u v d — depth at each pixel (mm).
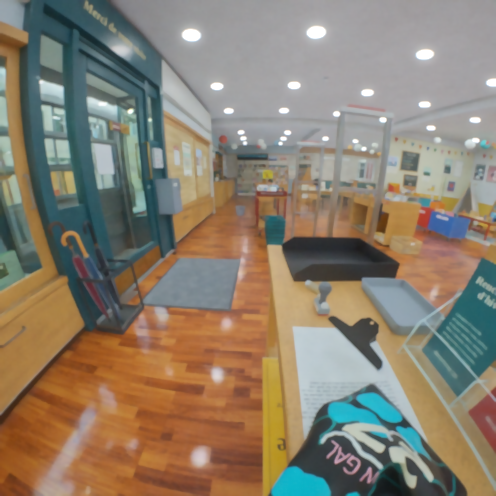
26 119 757
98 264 1379
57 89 1349
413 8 1012
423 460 121
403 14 1126
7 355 686
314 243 776
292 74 2765
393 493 119
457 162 5277
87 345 1199
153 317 1536
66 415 738
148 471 593
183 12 1386
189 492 541
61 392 846
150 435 736
